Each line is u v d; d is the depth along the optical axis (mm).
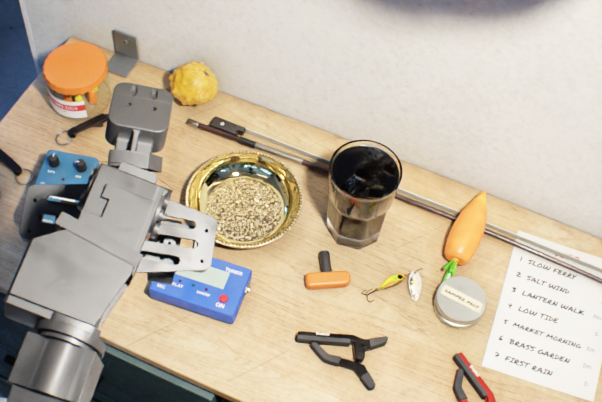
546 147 1087
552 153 1090
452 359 1060
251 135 1233
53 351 508
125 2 1209
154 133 658
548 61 977
